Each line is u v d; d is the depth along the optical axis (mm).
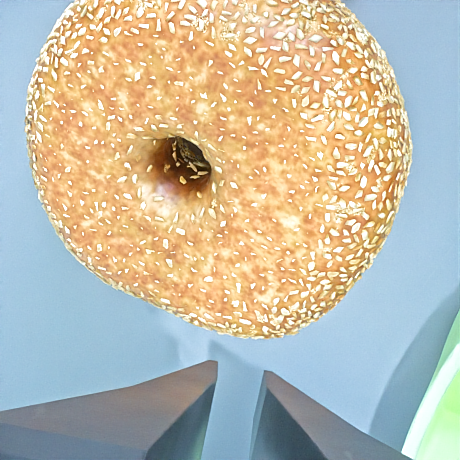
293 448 190
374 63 304
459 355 322
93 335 421
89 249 342
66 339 426
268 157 307
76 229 341
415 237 362
